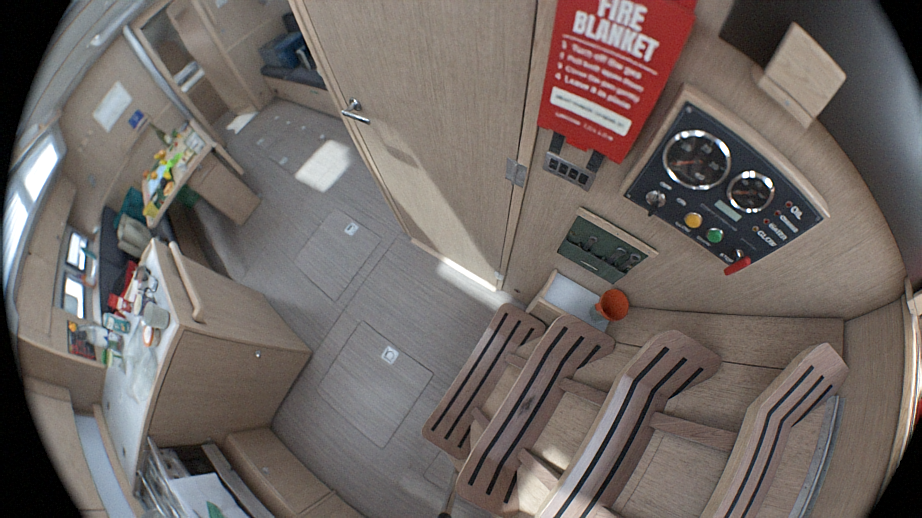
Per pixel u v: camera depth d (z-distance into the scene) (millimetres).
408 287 1519
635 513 356
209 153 1220
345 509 926
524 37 314
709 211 321
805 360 199
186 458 491
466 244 1183
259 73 2132
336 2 381
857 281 153
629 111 286
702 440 340
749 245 302
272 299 1497
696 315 580
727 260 358
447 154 687
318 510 799
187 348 567
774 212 231
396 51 453
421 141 699
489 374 1048
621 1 178
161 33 1336
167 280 604
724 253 354
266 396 1064
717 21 149
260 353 928
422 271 1555
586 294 869
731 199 274
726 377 414
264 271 1579
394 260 1587
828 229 182
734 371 405
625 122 303
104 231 838
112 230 955
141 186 1355
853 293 167
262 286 1535
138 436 331
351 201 1774
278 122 2264
